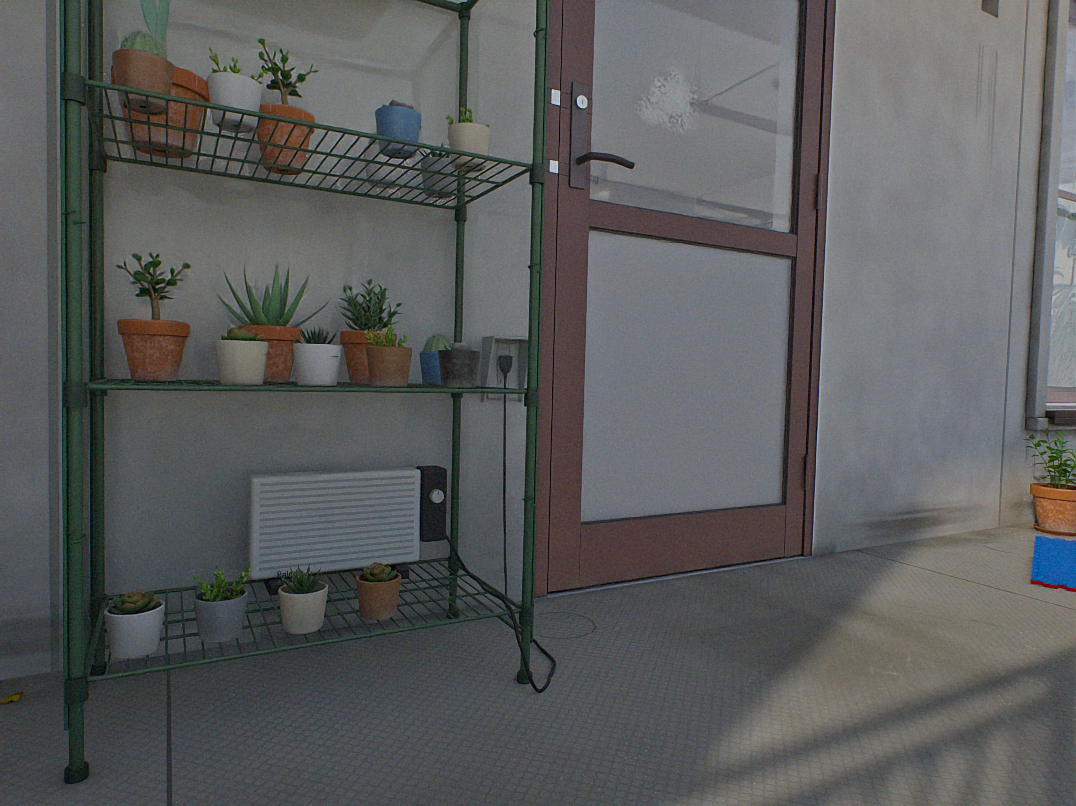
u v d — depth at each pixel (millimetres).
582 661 1232
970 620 1497
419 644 1290
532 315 1114
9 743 922
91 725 973
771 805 830
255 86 952
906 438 2199
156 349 1058
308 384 1009
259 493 1165
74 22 803
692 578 1756
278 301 1143
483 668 1192
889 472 2167
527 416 1124
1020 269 2466
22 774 854
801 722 1033
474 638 1325
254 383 962
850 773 902
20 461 1101
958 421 2332
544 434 1561
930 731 1016
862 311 2065
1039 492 2408
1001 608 1583
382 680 1137
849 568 1888
